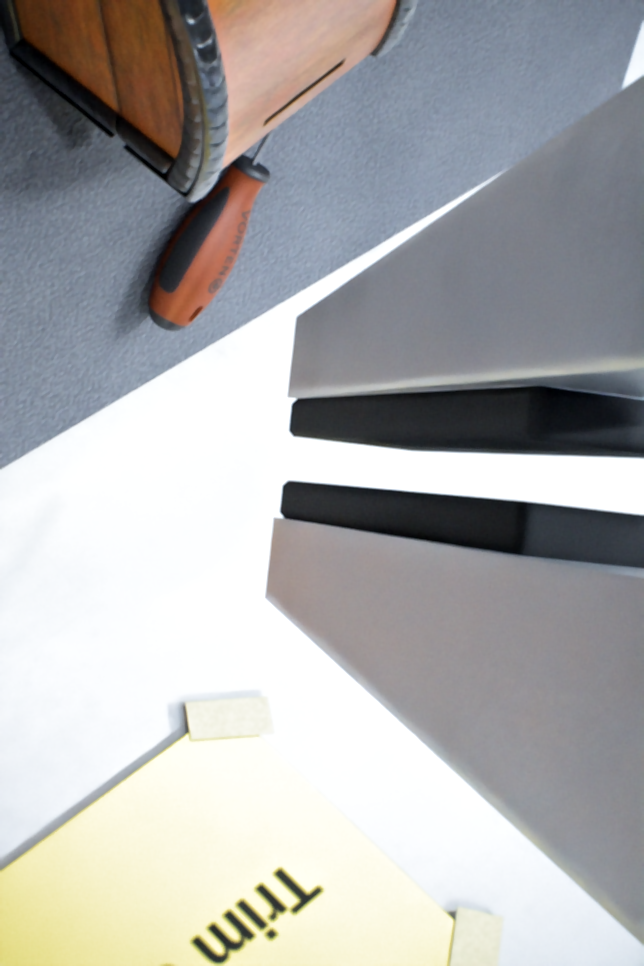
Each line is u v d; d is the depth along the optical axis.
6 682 0.793
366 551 0.085
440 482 0.899
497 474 0.907
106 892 0.733
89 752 0.777
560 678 0.062
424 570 0.077
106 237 0.749
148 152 0.608
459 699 0.071
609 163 0.063
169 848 0.749
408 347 0.082
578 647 0.061
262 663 0.817
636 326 0.060
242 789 0.771
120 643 0.813
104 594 0.829
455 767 0.071
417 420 0.083
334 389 0.093
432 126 0.886
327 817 0.768
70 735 0.781
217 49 0.544
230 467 0.886
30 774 0.766
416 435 0.083
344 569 0.088
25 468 0.868
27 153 0.682
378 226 0.907
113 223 0.746
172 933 0.726
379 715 0.809
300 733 0.797
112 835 0.749
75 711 0.788
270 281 0.864
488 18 0.863
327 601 0.090
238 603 0.836
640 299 0.060
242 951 0.725
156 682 0.803
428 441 0.086
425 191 0.920
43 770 0.768
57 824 0.754
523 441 0.074
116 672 0.804
